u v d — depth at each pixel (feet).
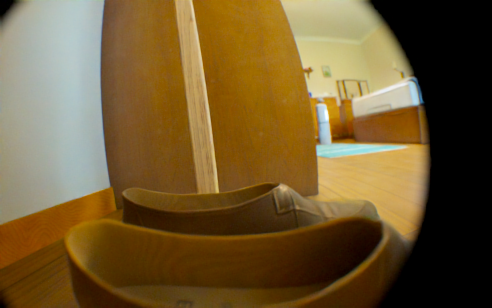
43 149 1.314
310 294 0.324
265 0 1.608
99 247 0.366
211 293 0.369
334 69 12.914
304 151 1.689
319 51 13.047
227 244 0.361
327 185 1.922
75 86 1.690
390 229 0.182
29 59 1.110
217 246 0.366
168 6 1.835
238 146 1.818
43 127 1.319
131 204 0.594
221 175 1.872
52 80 1.392
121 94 2.025
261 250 0.349
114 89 2.039
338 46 12.521
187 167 1.934
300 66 1.621
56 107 1.459
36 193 1.204
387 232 0.180
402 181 1.312
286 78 1.666
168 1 1.829
